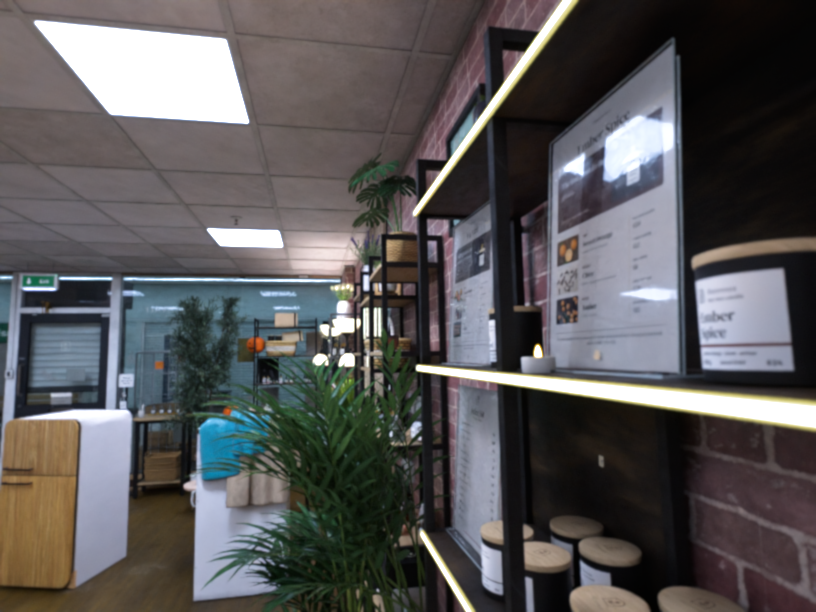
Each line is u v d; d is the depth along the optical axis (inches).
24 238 156.14
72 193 114.03
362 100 74.84
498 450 31.94
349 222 143.91
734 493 21.86
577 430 33.19
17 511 123.93
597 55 19.37
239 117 79.31
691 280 23.21
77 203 121.98
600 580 25.06
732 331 11.98
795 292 11.22
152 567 133.54
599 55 19.38
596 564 25.28
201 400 187.02
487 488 33.21
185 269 215.27
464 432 38.40
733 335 11.96
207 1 53.44
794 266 11.28
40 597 117.78
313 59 64.24
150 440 226.66
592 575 25.42
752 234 19.99
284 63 65.01
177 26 57.39
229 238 160.46
